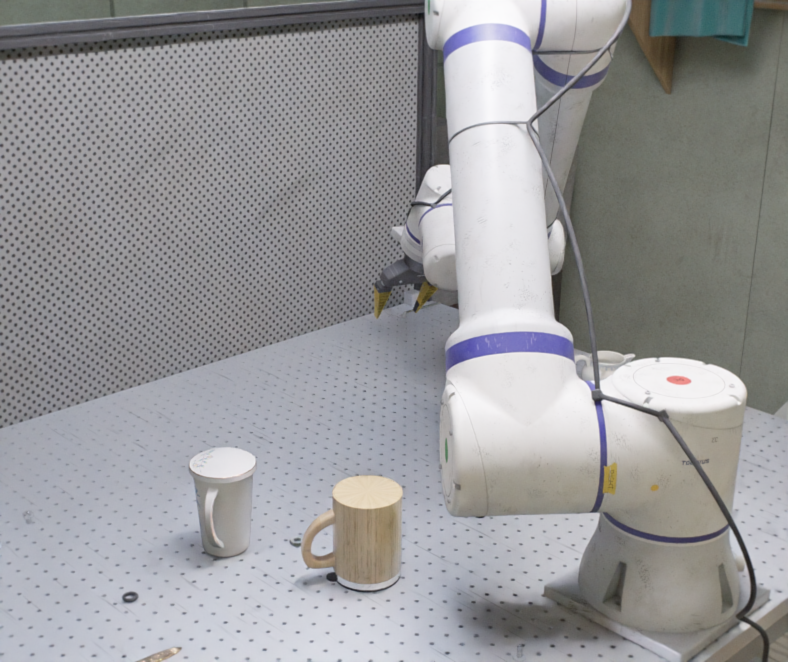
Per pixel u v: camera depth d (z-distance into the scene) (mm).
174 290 2142
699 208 3419
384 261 2503
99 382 2081
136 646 1413
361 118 2350
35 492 1765
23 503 1733
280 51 2168
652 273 3595
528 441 1353
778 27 3112
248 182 2195
